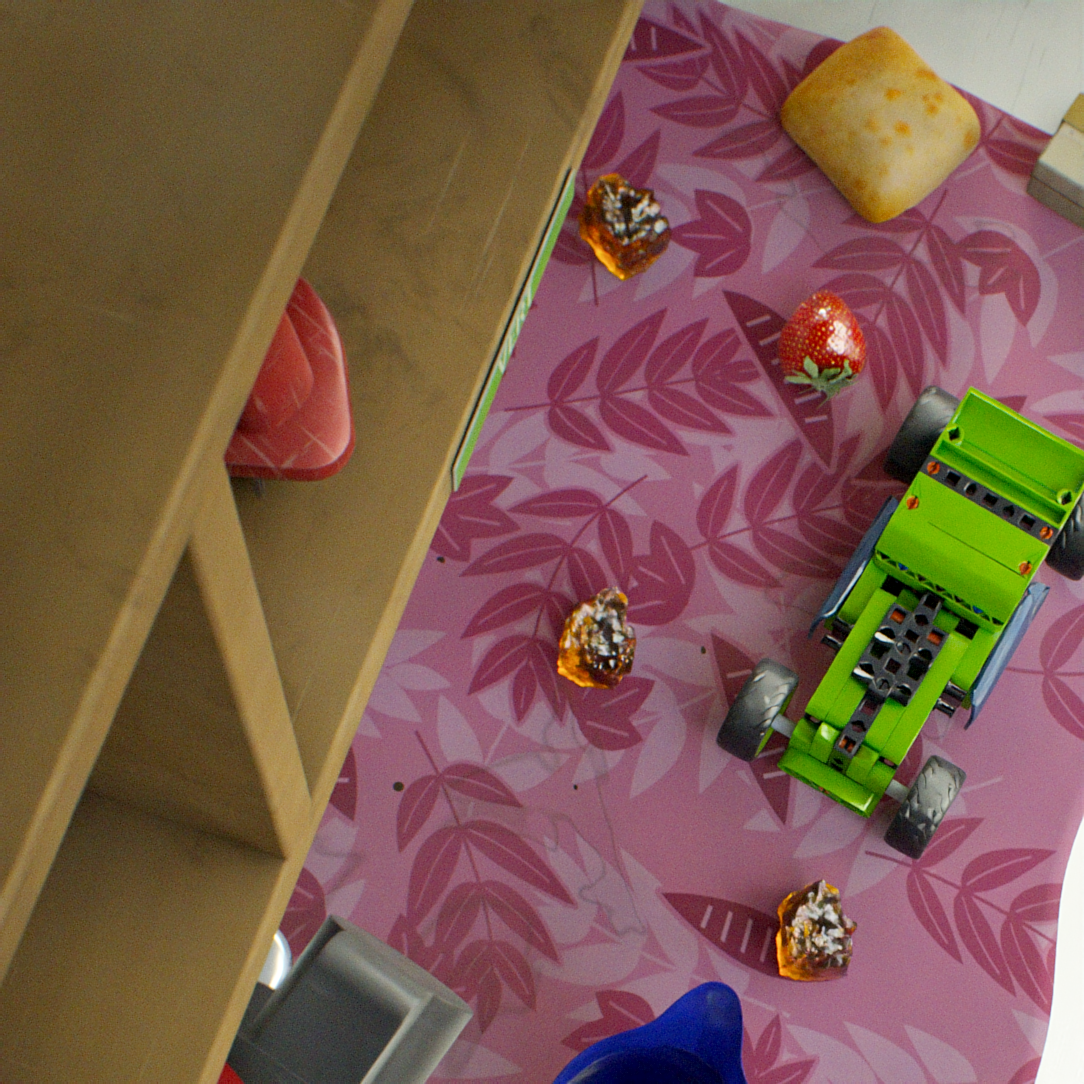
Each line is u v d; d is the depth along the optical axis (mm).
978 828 1370
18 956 766
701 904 1345
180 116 529
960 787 1328
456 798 1342
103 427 514
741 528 1390
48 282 519
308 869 1326
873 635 1326
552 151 838
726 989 1209
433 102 837
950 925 1357
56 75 528
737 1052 1207
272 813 732
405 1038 925
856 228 1433
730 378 1406
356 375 815
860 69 1410
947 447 1343
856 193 1412
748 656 1376
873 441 1408
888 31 1424
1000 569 1327
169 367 518
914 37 1461
